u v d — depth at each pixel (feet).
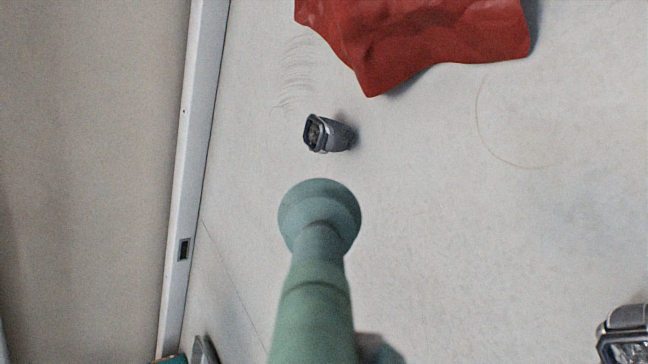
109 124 2.069
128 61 1.935
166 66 2.038
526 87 0.776
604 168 0.681
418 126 1.004
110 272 2.648
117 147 2.164
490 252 0.871
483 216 0.877
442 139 0.948
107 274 2.645
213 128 2.164
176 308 2.929
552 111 0.741
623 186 0.661
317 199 0.469
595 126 0.686
